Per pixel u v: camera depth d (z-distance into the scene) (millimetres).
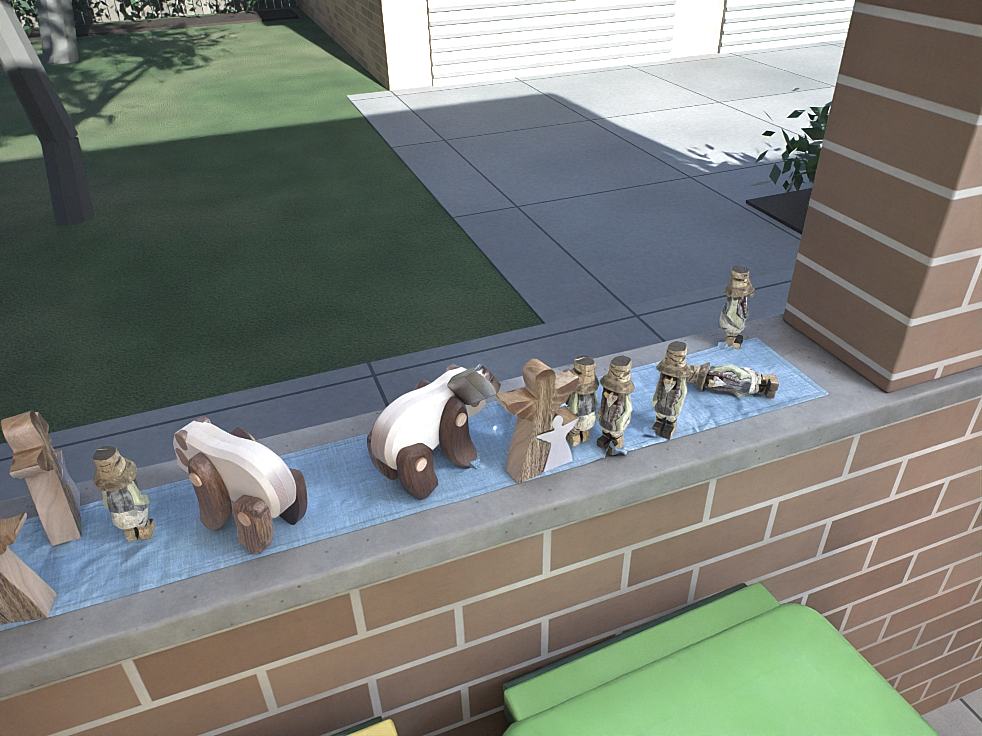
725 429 971
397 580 863
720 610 1012
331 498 879
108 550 819
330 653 887
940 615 1501
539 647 1040
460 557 882
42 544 829
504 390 1053
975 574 1458
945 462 1185
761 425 977
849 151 994
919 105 882
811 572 1213
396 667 947
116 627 737
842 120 994
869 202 982
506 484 893
